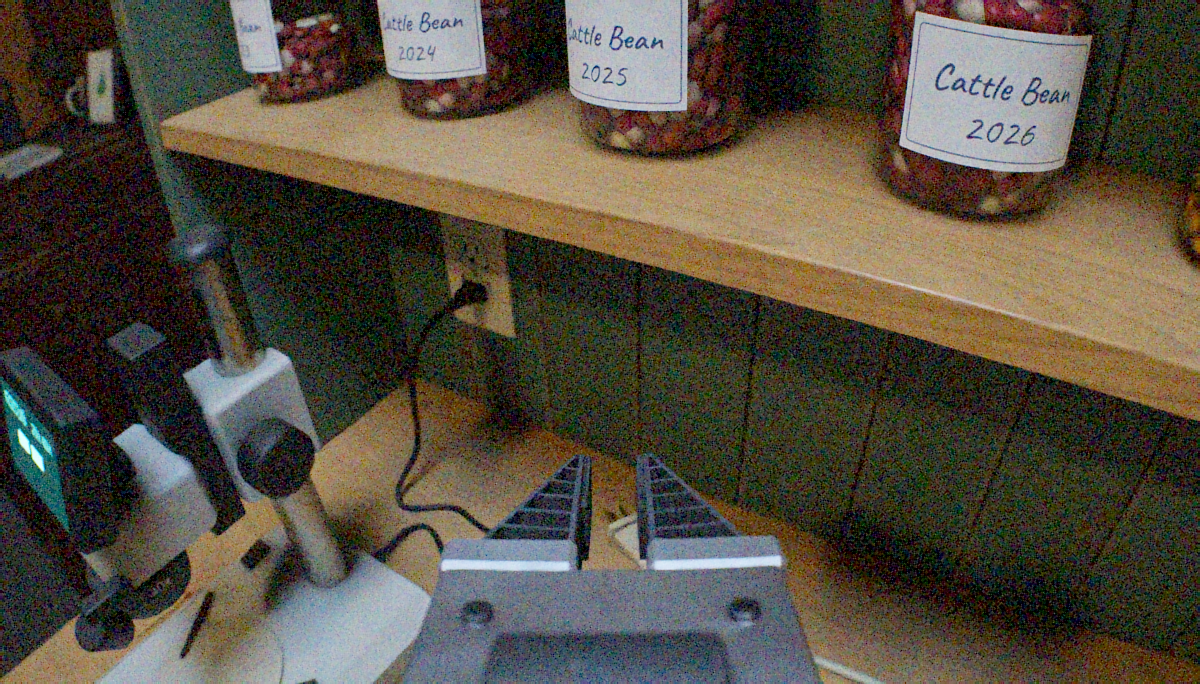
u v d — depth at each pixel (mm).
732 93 302
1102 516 403
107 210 1182
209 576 525
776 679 108
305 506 436
